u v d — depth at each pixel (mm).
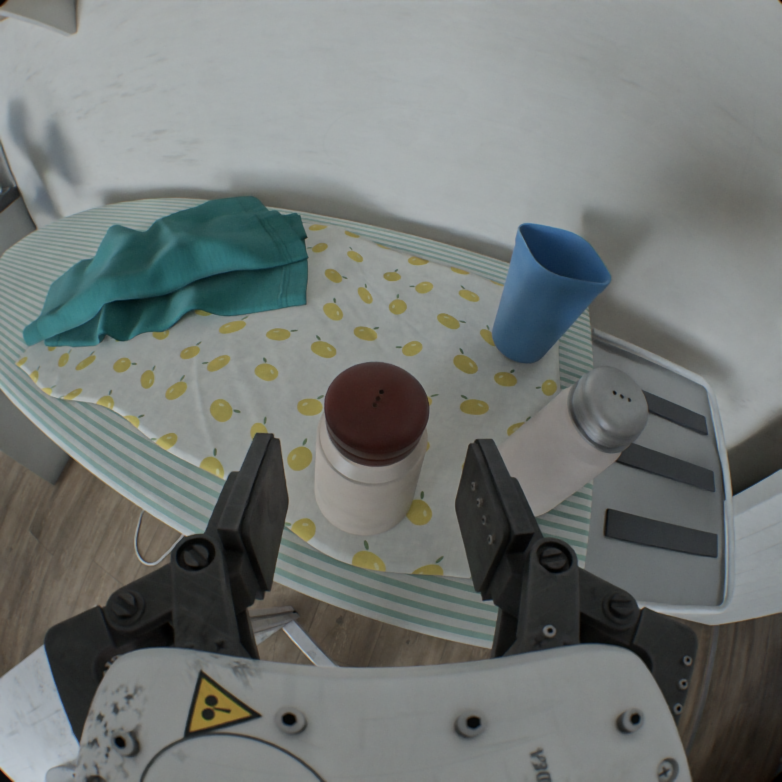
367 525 182
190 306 267
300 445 231
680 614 816
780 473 301
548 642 52
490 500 87
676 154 227
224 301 287
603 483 261
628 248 335
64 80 265
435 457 235
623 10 137
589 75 207
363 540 200
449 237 414
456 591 188
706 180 228
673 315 372
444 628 176
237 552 73
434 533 206
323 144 354
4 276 317
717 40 107
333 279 323
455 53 234
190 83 299
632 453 275
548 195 327
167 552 900
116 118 345
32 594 684
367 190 393
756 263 257
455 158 329
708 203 245
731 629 787
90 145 391
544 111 255
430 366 276
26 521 825
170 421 229
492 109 272
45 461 882
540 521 215
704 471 268
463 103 276
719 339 361
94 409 226
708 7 83
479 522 94
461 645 849
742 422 446
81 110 326
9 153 399
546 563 70
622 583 213
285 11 217
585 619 62
